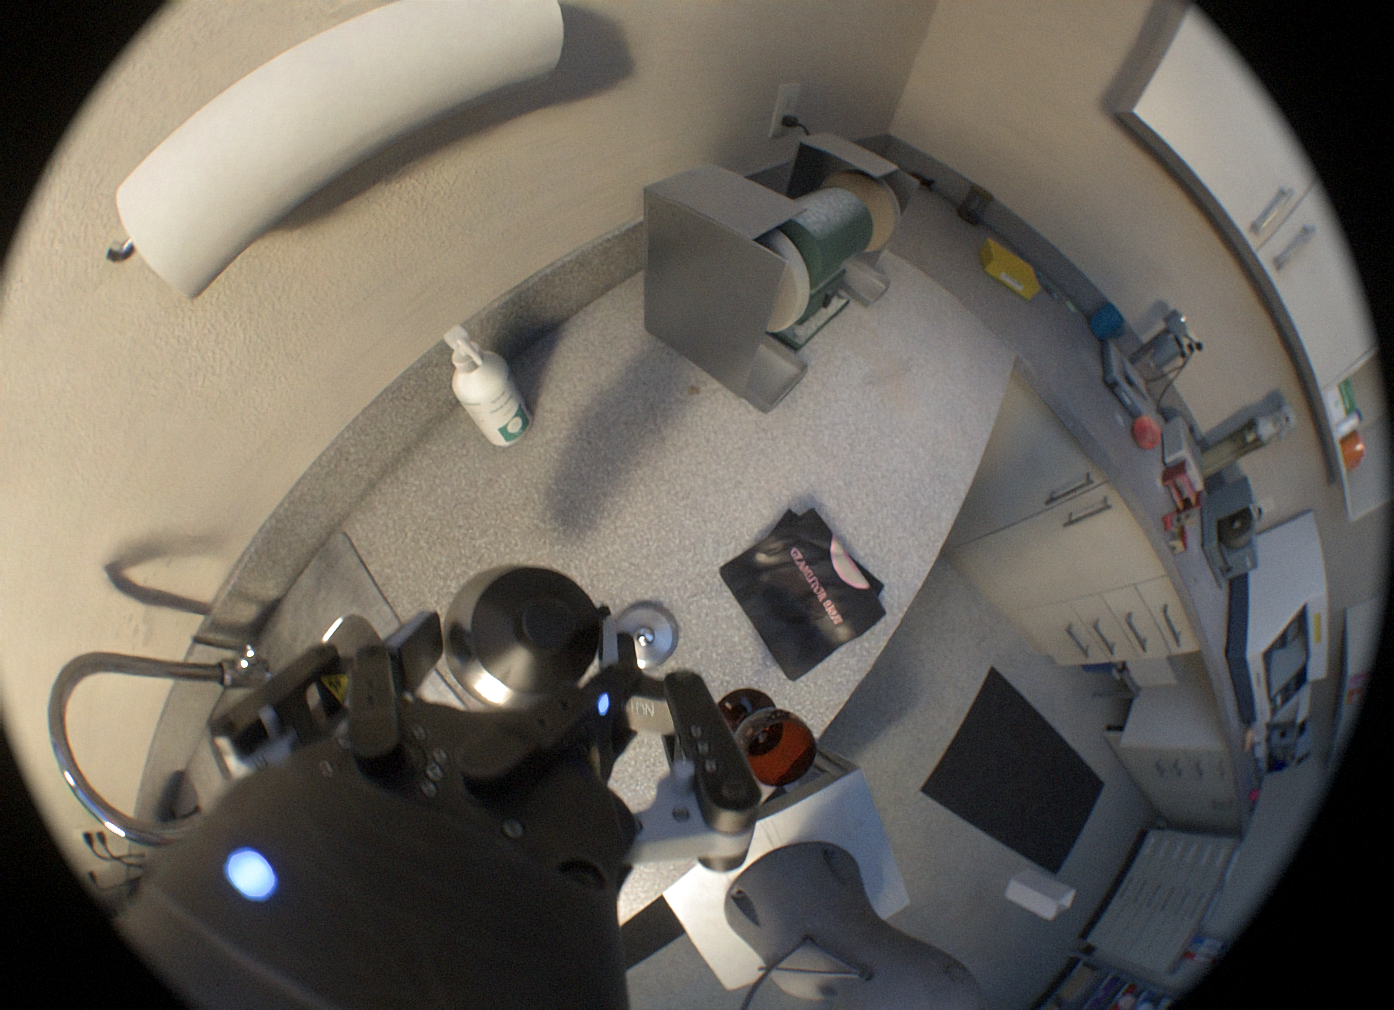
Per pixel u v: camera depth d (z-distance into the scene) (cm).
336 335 28.0
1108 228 50.6
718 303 39.7
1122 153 31.3
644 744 36.0
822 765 58.5
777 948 27.9
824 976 20.3
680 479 46.1
